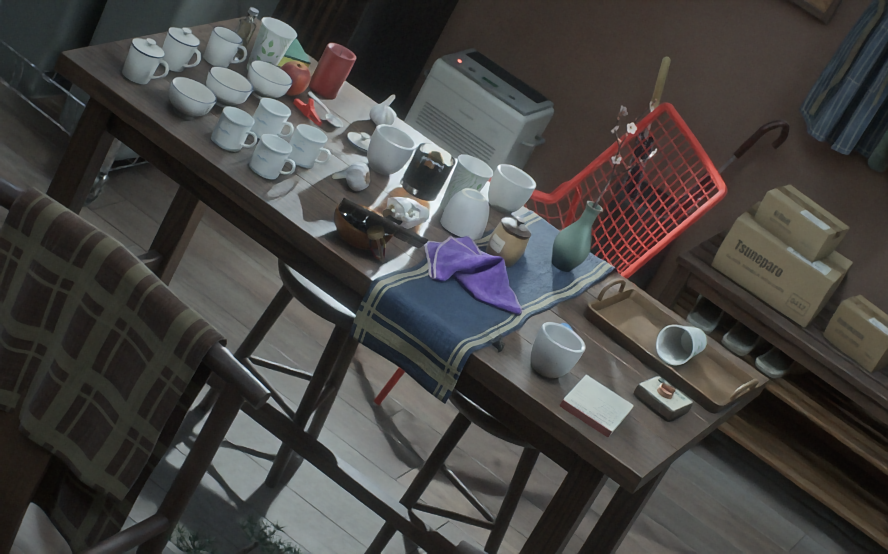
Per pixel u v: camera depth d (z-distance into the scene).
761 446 5.825
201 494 4.625
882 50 5.696
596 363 4.238
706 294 5.742
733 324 5.967
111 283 3.223
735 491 5.796
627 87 6.109
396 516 4.574
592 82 6.152
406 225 4.333
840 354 5.682
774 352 5.855
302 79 4.608
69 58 4.290
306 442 4.638
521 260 4.480
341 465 4.626
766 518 5.747
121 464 3.284
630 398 4.178
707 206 5.231
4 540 3.399
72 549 3.426
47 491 3.461
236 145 4.268
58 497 3.443
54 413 3.295
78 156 4.388
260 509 4.681
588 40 6.132
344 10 5.765
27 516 4.281
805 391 5.800
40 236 3.263
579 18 6.131
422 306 4.091
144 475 3.328
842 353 5.690
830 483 5.819
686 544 5.430
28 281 3.277
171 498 3.248
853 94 5.733
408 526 4.566
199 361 3.177
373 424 5.208
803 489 5.739
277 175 4.256
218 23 4.794
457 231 4.416
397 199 4.299
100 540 3.387
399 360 4.088
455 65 6.008
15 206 3.270
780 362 5.844
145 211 5.576
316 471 4.913
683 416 4.220
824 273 5.667
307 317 5.503
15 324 3.290
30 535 4.235
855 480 5.906
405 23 6.036
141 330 3.225
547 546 4.099
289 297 4.760
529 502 5.241
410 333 4.063
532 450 4.646
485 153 6.008
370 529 4.816
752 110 5.964
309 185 4.311
